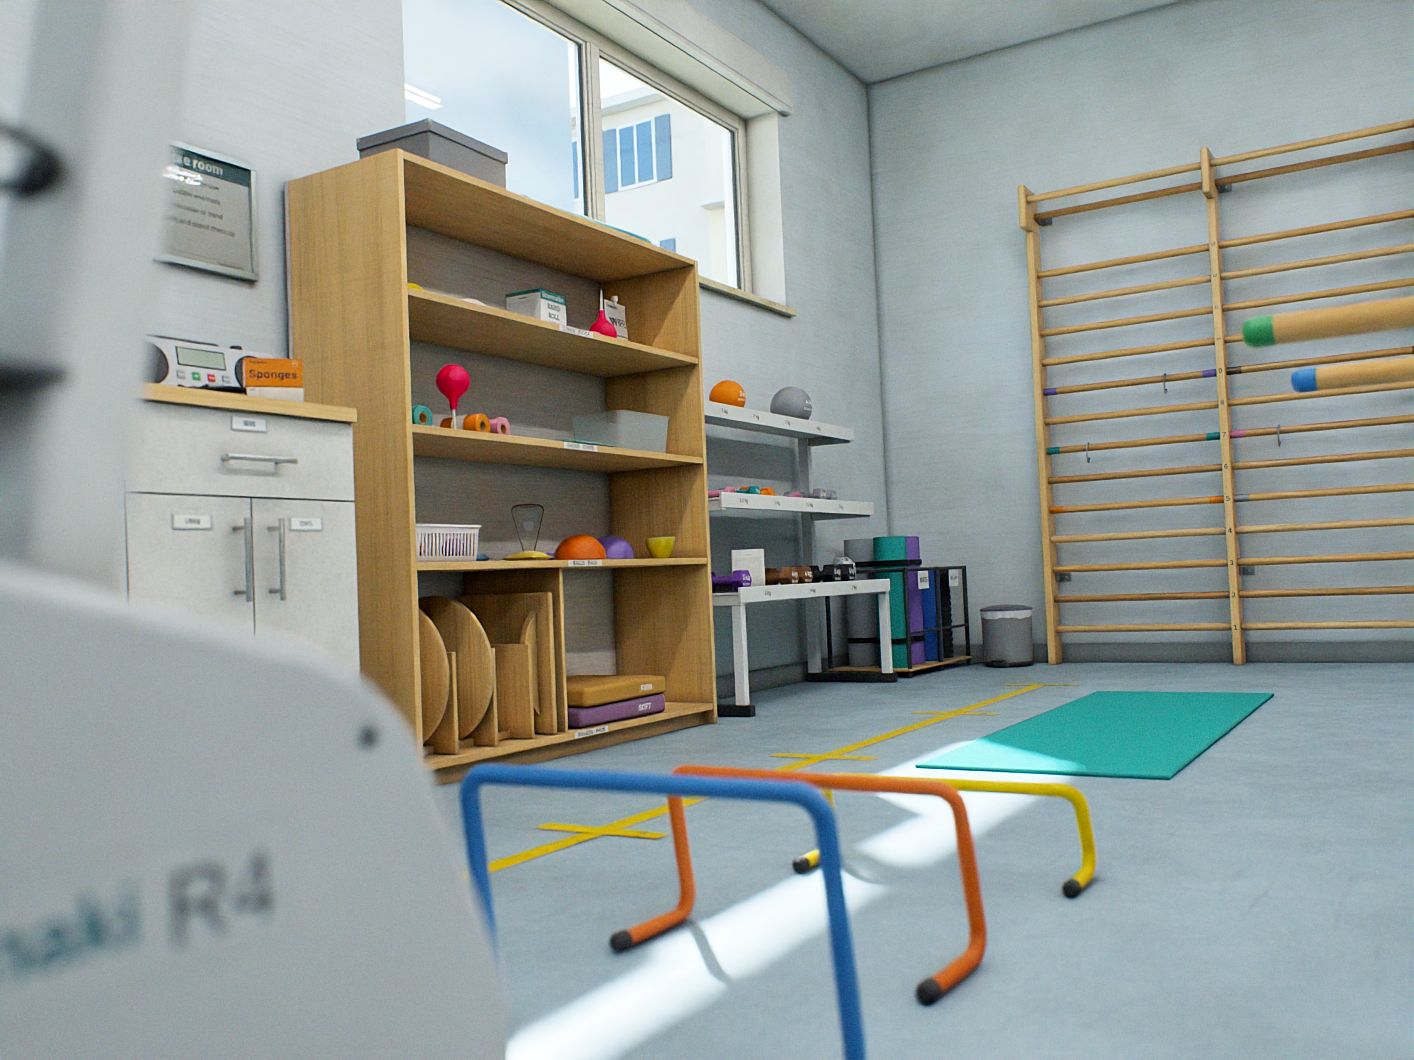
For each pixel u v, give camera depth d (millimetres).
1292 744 3162
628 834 2380
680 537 4217
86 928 420
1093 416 5890
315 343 3168
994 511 6276
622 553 3939
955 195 6402
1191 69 5799
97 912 424
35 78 502
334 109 3422
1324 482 5487
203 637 467
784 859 2125
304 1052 495
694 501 4189
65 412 458
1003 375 6258
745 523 5262
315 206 3173
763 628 5345
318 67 3381
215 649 470
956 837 1514
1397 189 5350
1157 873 1924
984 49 6274
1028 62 6208
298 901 496
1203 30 5773
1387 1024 1273
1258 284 5637
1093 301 6026
